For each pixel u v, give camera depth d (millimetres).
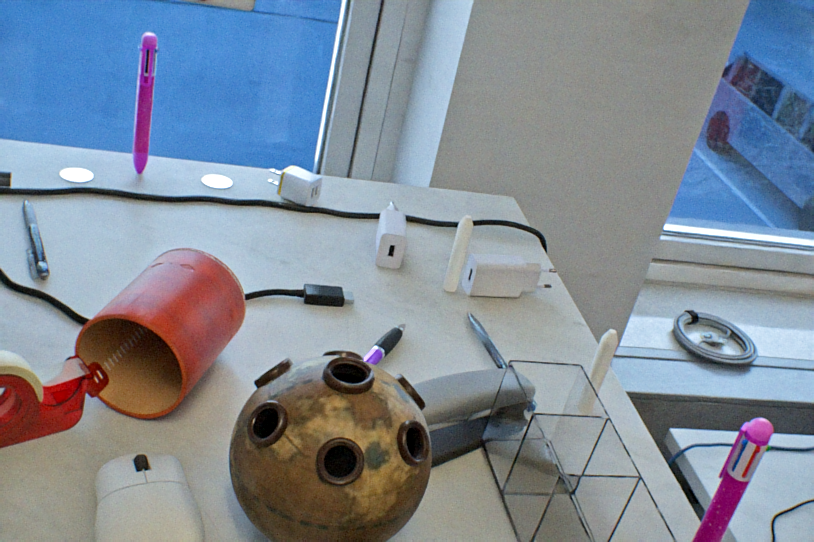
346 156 1591
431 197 1142
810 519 1326
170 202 1003
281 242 979
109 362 733
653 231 1488
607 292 1533
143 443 692
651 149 1413
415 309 921
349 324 877
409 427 594
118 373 735
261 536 640
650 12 1304
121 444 687
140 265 890
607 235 1477
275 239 982
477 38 1281
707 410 1536
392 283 954
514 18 1276
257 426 591
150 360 764
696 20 1321
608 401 856
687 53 1344
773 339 1722
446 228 1081
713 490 1337
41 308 803
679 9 1308
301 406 582
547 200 1427
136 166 1031
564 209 1440
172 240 939
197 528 592
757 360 1647
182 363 679
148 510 589
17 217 917
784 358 1674
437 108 1373
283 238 987
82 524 618
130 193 989
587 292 1526
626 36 1316
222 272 756
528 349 902
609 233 1476
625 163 1418
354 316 890
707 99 1386
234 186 1063
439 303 940
